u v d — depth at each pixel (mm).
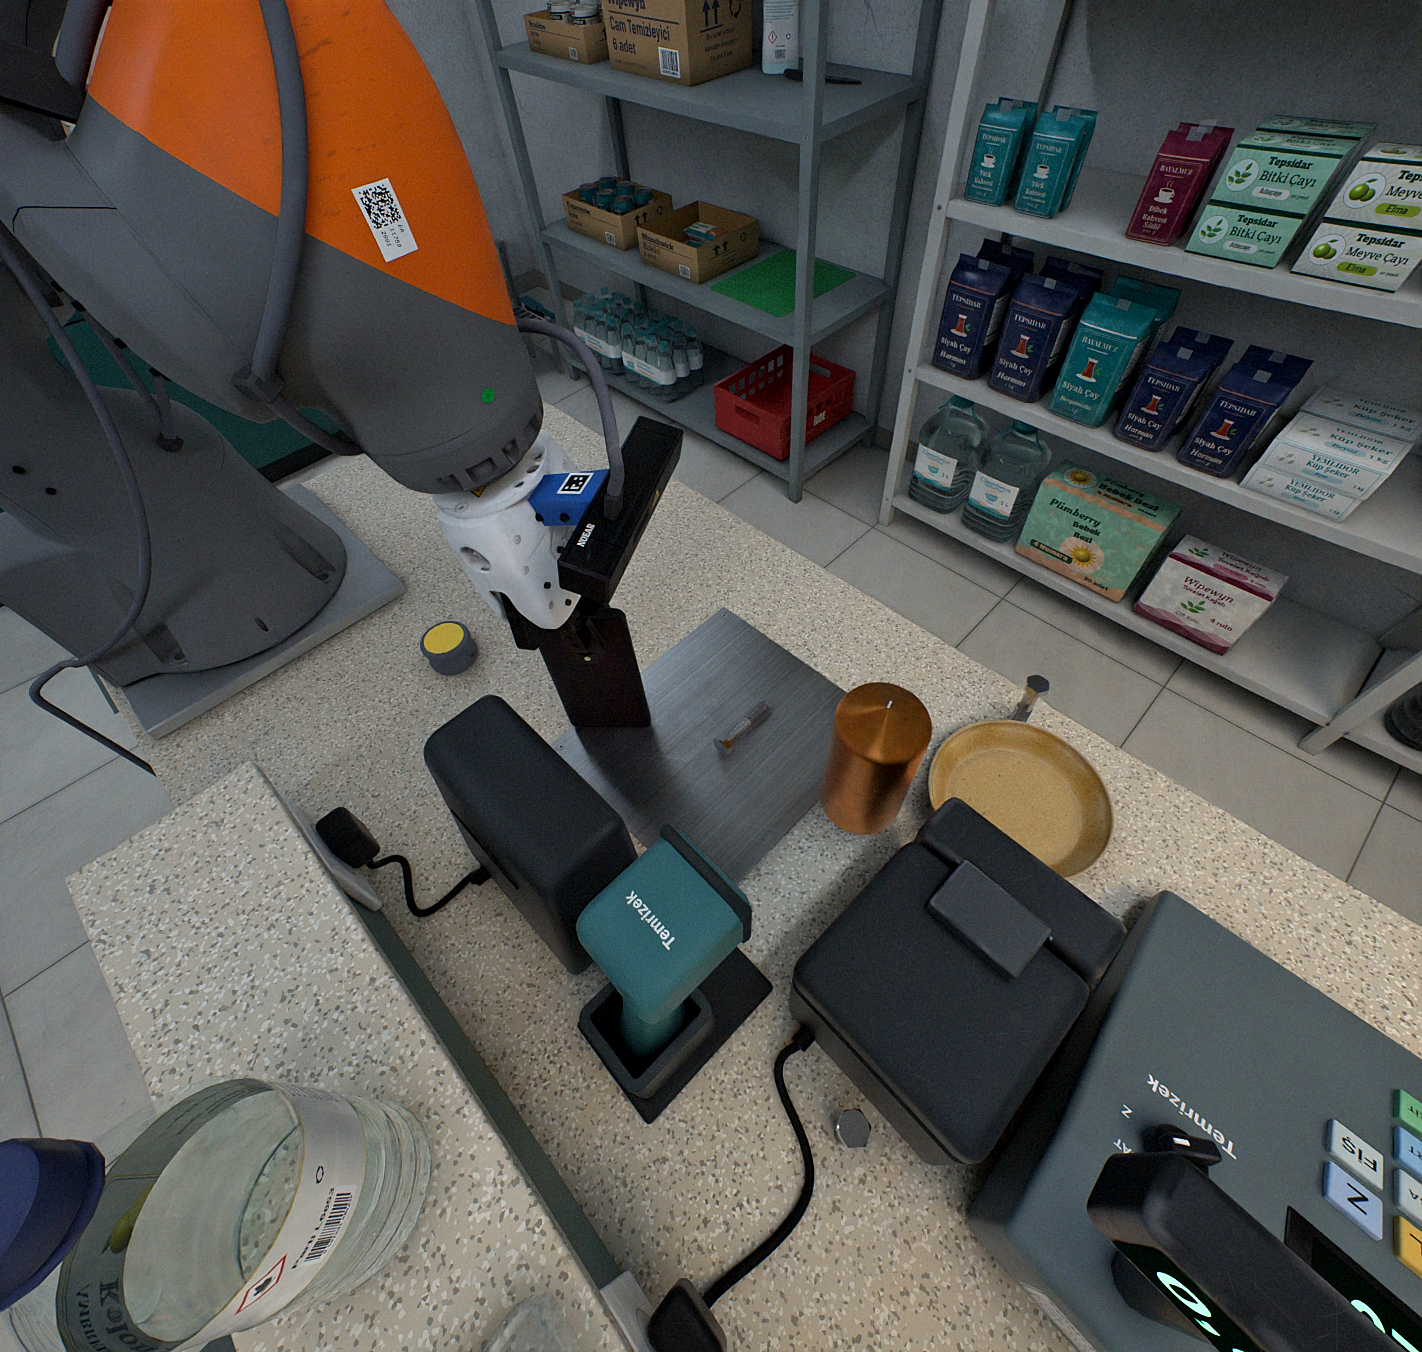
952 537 2067
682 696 669
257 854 443
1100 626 1827
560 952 480
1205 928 483
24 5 264
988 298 1483
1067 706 1679
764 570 771
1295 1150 381
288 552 726
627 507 383
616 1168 445
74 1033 1353
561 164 2651
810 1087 465
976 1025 374
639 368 2399
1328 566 1603
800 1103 460
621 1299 340
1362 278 1071
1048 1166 357
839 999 386
